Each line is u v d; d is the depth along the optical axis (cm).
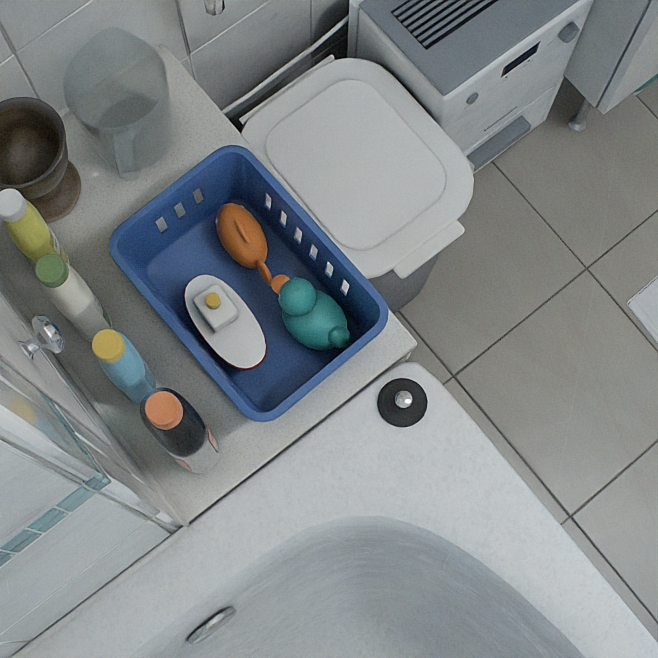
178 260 130.1
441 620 157.9
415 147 151.8
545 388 186.2
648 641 119.9
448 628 158.3
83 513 83.5
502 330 188.7
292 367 127.0
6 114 121.3
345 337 122.5
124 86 136.1
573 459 183.2
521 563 122.2
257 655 153.6
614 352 187.8
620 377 186.7
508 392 186.0
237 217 125.7
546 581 121.7
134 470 113.2
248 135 152.8
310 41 167.4
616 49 163.1
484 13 150.9
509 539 122.9
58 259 109.8
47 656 119.2
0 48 115.2
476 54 149.3
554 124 198.3
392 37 149.9
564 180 195.6
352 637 160.6
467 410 185.3
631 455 183.4
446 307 189.7
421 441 125.6
